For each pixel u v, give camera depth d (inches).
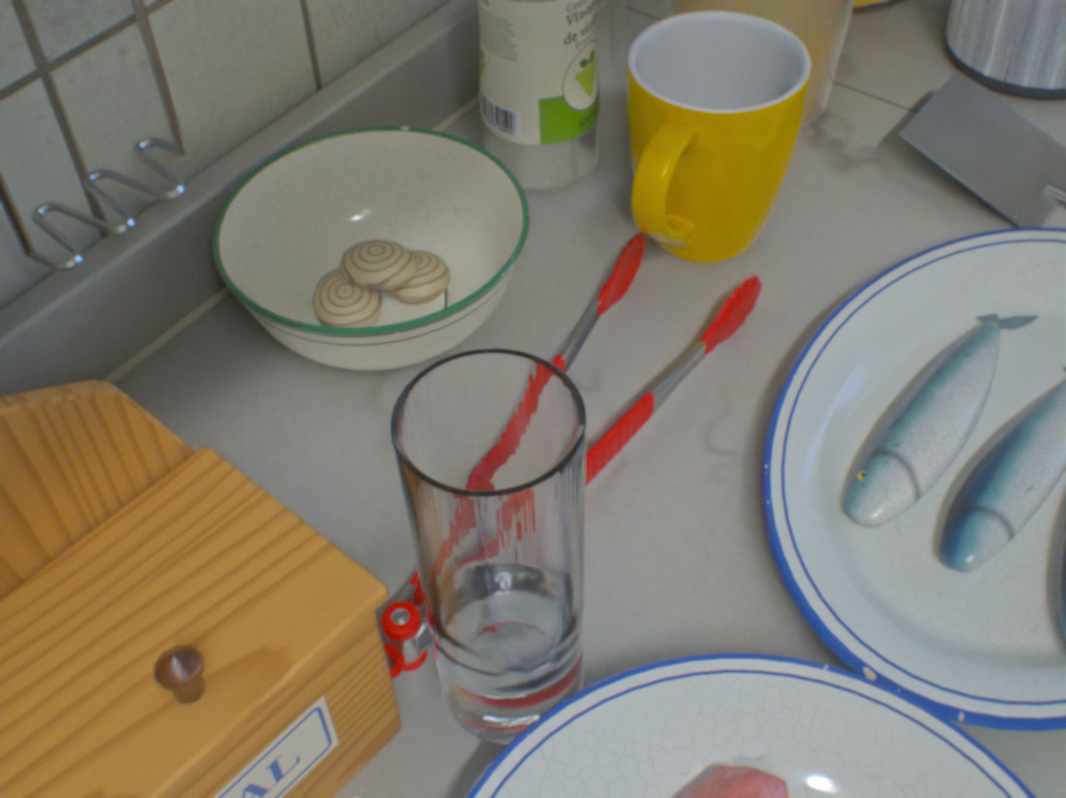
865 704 17.68
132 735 14.77
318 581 16.16
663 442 22.80
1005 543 20.21
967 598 20.03
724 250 25.56
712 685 18.00
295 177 25.25
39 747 14.71
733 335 24.59
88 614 15.94
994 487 20.59
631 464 22.48
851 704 17.72
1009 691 18.24
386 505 22.05
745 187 23.94
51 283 22.78
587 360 24.27
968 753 17.08
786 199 27.36
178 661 14.56
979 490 20.65
